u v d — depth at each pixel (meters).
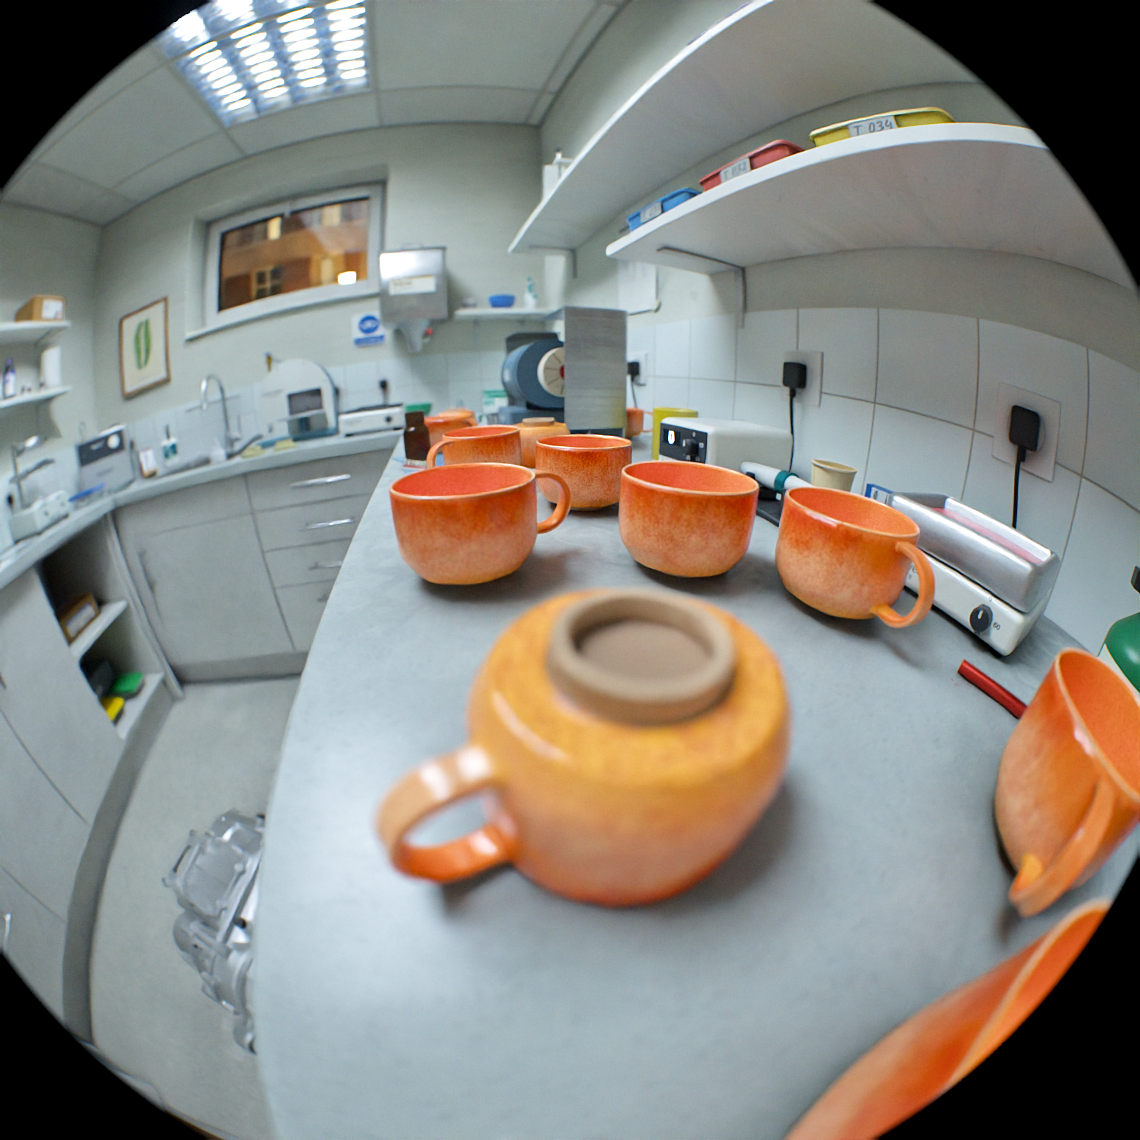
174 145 0.454
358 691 0.185
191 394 1.327
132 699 1.016
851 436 0.435
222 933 0.391
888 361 0.341
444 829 0.122
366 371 1.553
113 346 1.030
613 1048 0.052
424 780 0.087
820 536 0.204
